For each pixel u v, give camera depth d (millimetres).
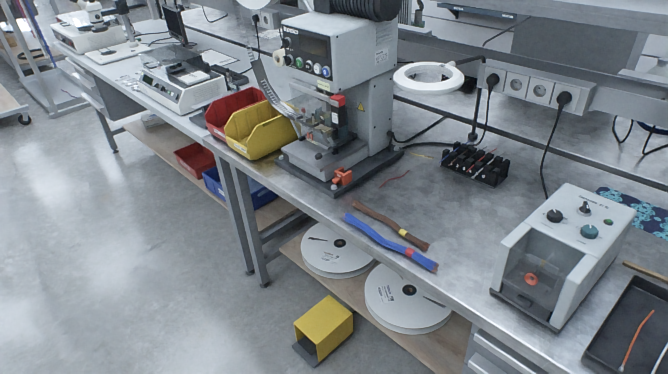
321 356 1781
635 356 822
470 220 1172
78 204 2827
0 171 3228
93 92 2826
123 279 2255
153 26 3047
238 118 1539
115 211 2743
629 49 1505
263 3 1286
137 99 2030
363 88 1296
